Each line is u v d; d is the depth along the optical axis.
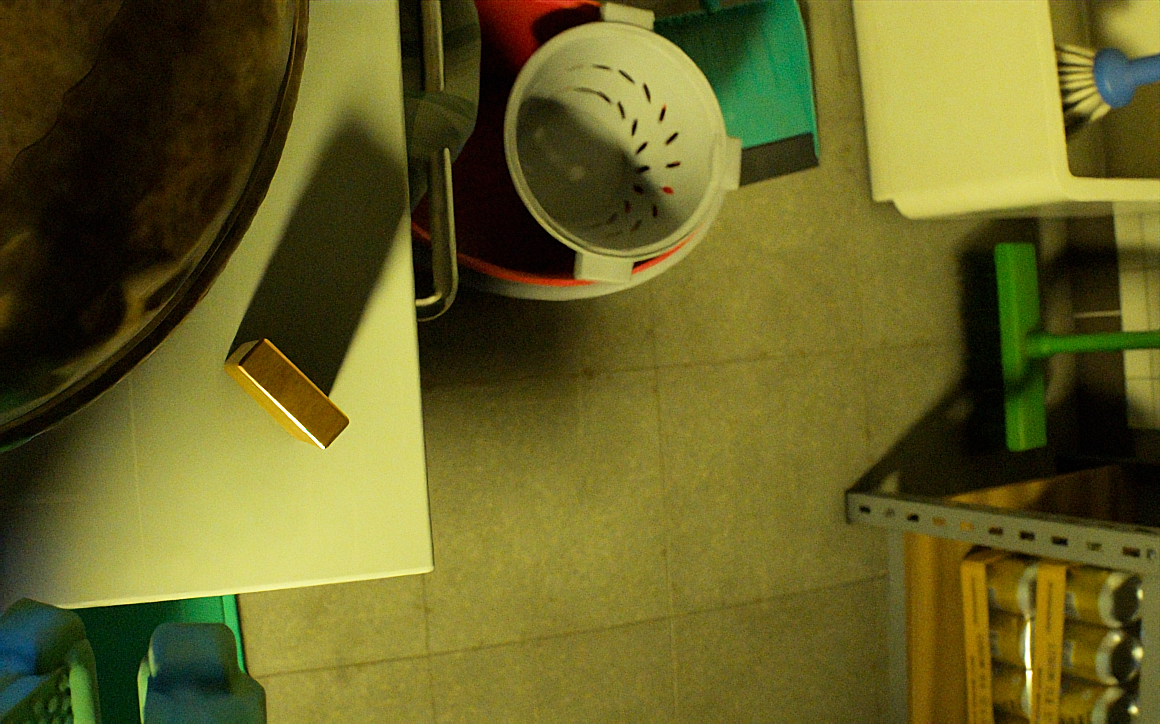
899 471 1.524
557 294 1.109
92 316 0.237
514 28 1.177
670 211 1.141
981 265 1.522
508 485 1.340
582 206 1.213
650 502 1.399
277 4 0.252
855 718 1.490
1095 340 1.369
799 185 1.486
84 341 0.238
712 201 1.116
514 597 1.337
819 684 1.472
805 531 1.471
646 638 1.391
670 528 1.407
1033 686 1.284
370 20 0.427
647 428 1.401
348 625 1.272
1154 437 1.509
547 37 1.192
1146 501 1.525
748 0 1.473
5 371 0.226
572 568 1.363
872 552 1.505
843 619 1.487
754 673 1.440
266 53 0.251
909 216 1.411
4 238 0.212
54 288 0.223
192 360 0.401
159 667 0.194
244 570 0.404
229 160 0.250
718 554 1.428
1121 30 1.464
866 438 1.507
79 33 0.213
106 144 0.220
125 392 0.393
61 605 0.382
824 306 1.492
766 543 1.451
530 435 1.351
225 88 0.240
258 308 0.410
